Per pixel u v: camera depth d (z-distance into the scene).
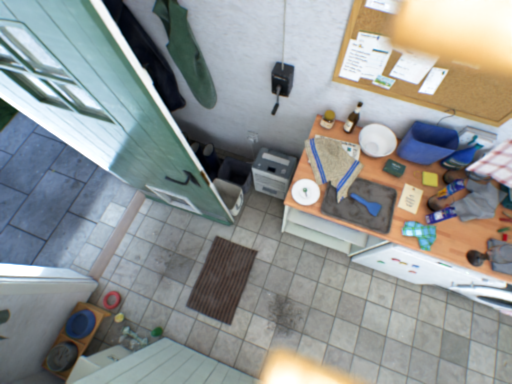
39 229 2.204
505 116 1.043
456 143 1.185
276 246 2.122
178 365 1.471
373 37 0.953
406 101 1.157
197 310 1.945
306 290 1.996
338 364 1.811
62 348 1.769
